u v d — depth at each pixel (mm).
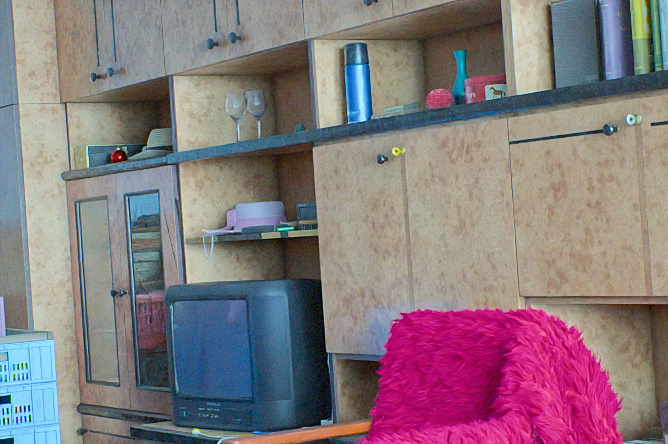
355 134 4477
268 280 5072
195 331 5137
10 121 6159
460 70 4366
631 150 3570
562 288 3792
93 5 5911
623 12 3715
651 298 3572
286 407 4901
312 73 4707
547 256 3831
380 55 4809
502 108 3921
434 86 4851
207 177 5505
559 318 3710
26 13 6161
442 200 4171
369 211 4459
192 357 5156
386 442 3382
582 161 3709
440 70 4821
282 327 4903
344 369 4700
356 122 4470
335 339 4643
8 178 6209
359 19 4449
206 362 5100
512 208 3932
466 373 3812
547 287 3838
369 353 4498
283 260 5650
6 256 6271
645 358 4112
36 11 6183
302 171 5516
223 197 5534
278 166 5650
